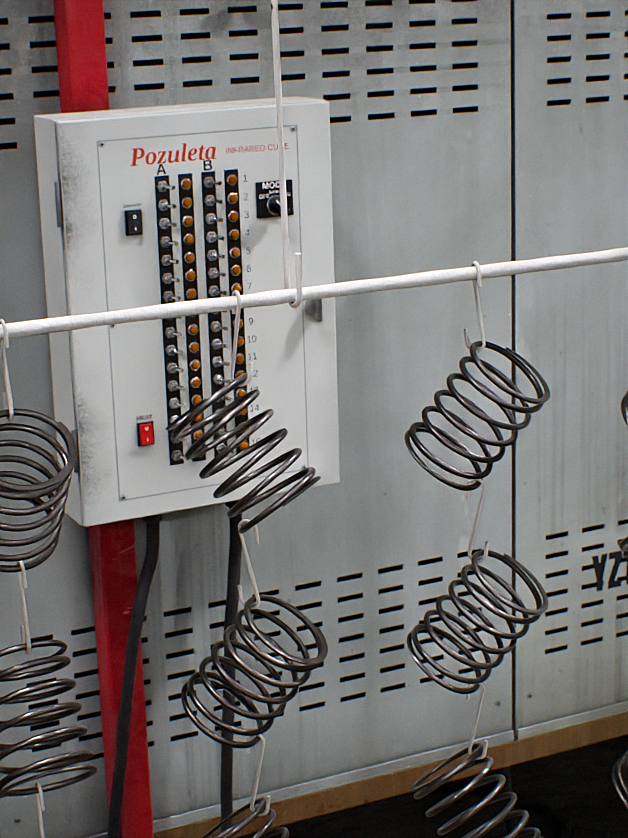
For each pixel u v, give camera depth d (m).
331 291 1.424
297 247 2.498
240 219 2.450
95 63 2.418
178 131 2.381
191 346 2.453
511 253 2.879
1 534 2.582
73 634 2.676
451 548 2.940
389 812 3.879
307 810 2.918
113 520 2.465
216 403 2.495
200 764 2.818
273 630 2.823
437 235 2.796
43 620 2.642
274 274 2.491
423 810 3.883
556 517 3.023
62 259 2.363
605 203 2.924
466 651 1.617
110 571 2.598
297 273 1.398
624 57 2.884
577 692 3.129
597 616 3.111
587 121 2.873
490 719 3.056
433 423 2.870
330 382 2.570
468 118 2.773
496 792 1.589
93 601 2.671
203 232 2.429
